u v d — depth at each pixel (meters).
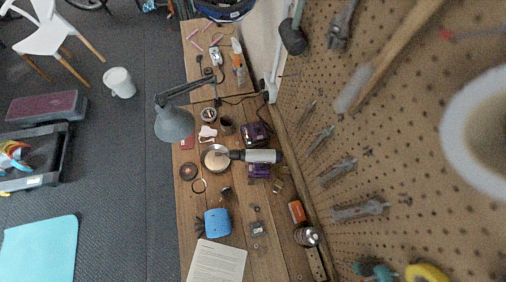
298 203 0.826
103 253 1.591
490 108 0.178
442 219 0.278
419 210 0.310
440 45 0.239
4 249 1.602
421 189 0.300
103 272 1.535
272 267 0.775
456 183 0.252
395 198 0.352
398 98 0.308
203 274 0.766
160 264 1.555
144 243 1.620
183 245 0.811
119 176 1.866
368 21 0.334
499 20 0.188
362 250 0.484
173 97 0.597
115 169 1.896
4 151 1.681
